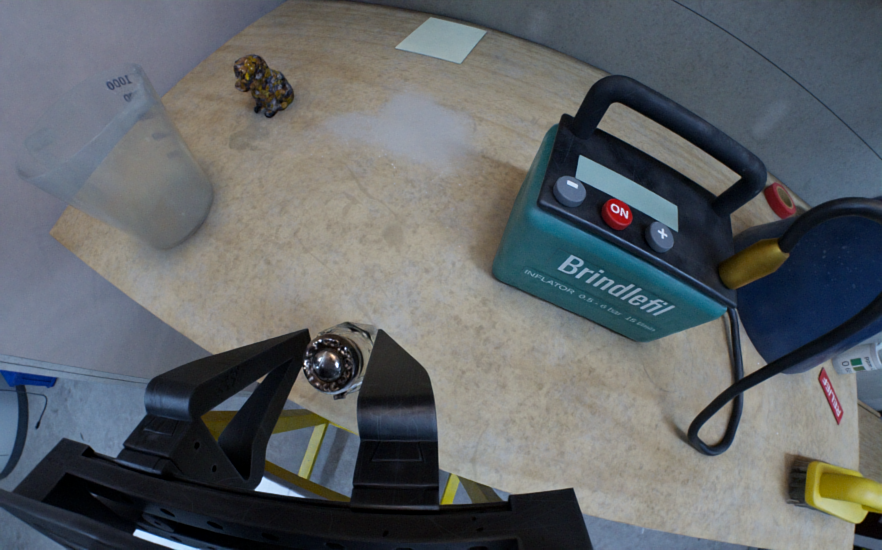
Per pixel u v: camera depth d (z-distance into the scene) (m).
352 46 0.353
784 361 0.132
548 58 0.379
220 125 0.291
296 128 0.293
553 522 0.052
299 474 0.804
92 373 0.356
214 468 0.076
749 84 0.286
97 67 0.218
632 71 0.369
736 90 0.304
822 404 0.241
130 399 0.915
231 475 0.083
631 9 0.290
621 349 0.243
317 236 0.253
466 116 0.314
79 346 0.324
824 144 0.277
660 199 0.163
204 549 0.064
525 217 0.168
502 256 0.216
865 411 0.664
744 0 0.208
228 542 0.062
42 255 0.240
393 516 0.054
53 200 0.234
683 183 0.172
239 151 0.279
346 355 0.121
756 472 0.212
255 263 0.241
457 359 0.230
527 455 0.211
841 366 0.249
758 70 0.264
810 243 0.194
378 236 0.257
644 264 0.157
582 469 0.209
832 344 0.104
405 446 0.068
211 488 0.057
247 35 0.363
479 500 0.495
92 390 0.897
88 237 0.234
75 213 0.242
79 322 0.317
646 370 0.238
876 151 0.230
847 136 0.246
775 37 0.219
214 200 0.258
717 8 0.233
